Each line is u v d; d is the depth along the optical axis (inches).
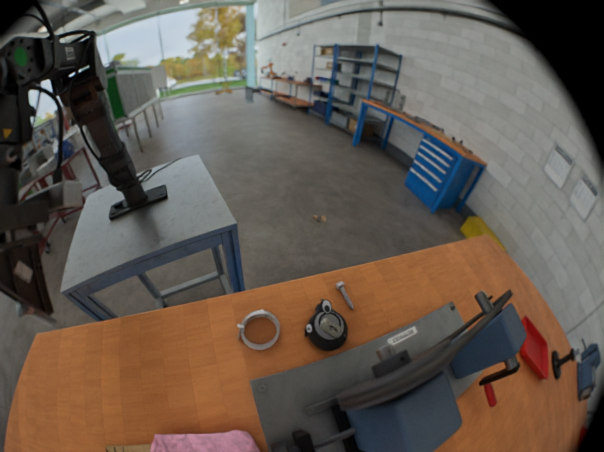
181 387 10.45
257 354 11.73
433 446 3.88
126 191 18.01
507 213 51.91
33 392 8.30
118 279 16.61
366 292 14.10
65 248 65.24
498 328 6.46
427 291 14.10
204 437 7.90
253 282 56.00
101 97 8.43
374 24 60.92
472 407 8.35
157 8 128.81
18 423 6.17
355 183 88.06
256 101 222.44
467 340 4.87
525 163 31.95
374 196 82.50
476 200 68.99
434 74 54.22
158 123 173.90
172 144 121.69
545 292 34.81
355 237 66.49
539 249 36.76
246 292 14.09
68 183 4.95
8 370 32.66
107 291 53.68
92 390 9.61
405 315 12.97
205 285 55.35
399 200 82.59
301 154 104.83
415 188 85.60
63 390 9.13
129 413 9.20
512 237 52.02
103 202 21.47
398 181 94.41
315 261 60.25
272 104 206.70
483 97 35.90
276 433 8.88
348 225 69.89
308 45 141.22
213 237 18.29
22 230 3.45
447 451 7.04
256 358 11.59
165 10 149.88
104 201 21.59
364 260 60.80
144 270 17.41
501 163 45.76
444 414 4.44
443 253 16.65
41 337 11.07
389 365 6.38
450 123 64.70
